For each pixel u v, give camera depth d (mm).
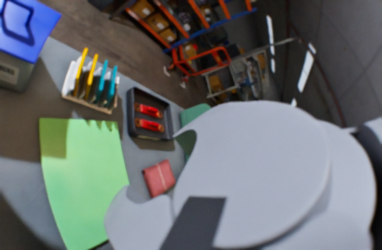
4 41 70
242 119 52
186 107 2636
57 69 220
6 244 57
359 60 1068
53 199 157
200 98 3463
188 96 2862
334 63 1812
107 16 1410
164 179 402
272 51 6056
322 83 2611
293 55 3836
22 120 149
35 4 100
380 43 509
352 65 1288
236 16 1850
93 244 179
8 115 127
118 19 1586
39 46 117
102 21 1327
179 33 2486
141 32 2005
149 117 439
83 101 259
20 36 90
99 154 261
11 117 132
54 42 214
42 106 186
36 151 163
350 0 642
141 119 401
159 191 369
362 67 1052
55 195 163
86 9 1127
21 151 139
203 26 6944
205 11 2021
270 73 8386
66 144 207
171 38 2225
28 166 144
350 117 1745
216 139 52
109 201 245
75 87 217
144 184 350
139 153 369
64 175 188
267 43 6435
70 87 216
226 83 4727
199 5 1831
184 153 563
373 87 925
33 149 159
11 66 98
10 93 132
